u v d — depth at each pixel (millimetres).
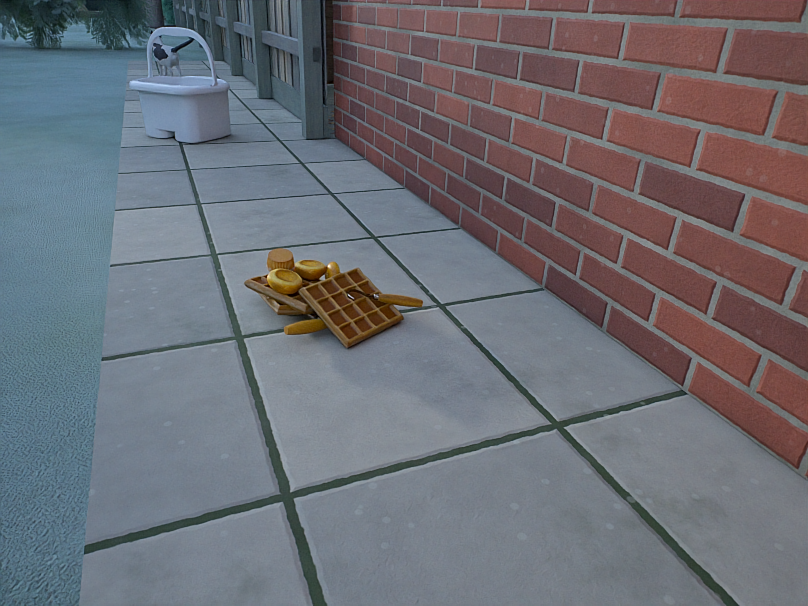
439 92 1775
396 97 2092
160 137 2706
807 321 826
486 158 1575
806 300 823
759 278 885
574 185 1253
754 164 866
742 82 864
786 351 861
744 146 876
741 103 871
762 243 872
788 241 835
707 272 970
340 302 1198
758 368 908
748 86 857
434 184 1902
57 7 6263
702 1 906
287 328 1117
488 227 1618
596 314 1247
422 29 1821
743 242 901
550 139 1307
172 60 4436
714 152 925
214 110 2681
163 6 12481
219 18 5557
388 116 2190
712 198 941
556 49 1243
